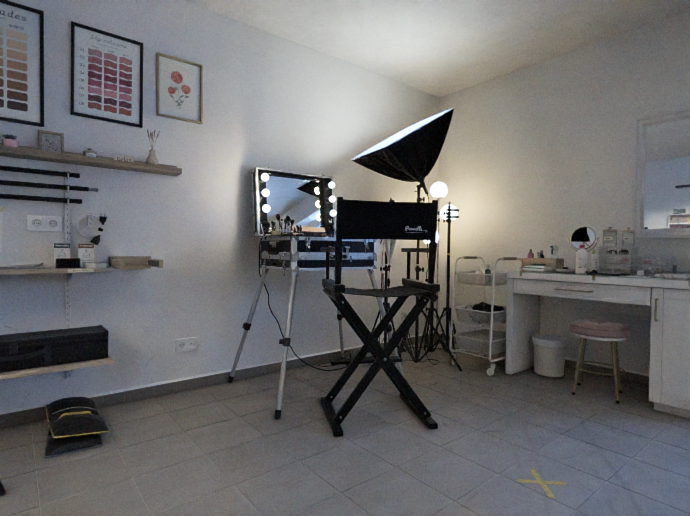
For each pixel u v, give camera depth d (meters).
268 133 3.017
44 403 2.215
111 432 2.061
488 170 3.806
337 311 3.235
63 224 2.250
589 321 2.716
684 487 1.627
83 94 2.286
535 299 3.269
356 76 3.530
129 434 2.040
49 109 2.199
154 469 1.720
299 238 2.433
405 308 3.985
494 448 1.933
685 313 2.272
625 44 2.951
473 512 1.459
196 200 2.700
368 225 2.059
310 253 2.479
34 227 2.161
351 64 3.492
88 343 2.120
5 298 2.103
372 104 3.653
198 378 2.726
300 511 1.456
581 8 2.661
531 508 1.484
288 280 3.153
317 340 3.338
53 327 2.232
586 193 3.158
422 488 1.603
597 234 3.100
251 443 1.960
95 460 1.789
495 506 1.494
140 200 2.489
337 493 1.565
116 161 2.301
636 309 2.798
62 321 2.257
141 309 2.506
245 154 2.908
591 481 1.663
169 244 2.600
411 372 3.119
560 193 3.307
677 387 2.301
